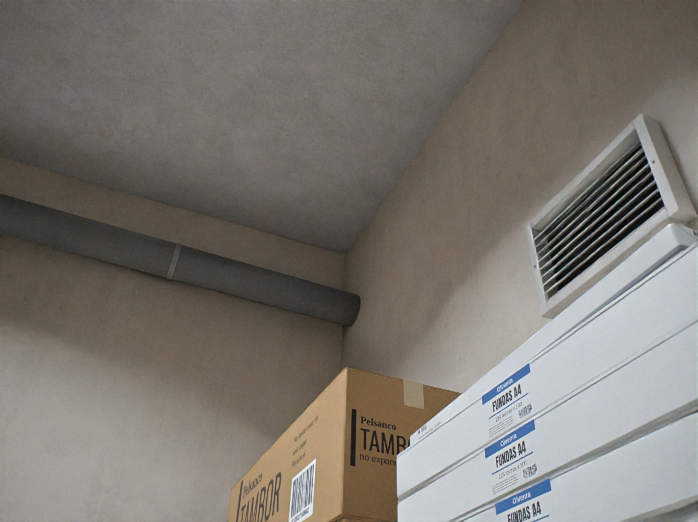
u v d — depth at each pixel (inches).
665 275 11.70
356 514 22.46
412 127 72.17
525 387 14.76
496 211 53.78
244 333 77.38
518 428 14.54
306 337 80.68
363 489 23.11
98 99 70.24
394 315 68.66
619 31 44.27
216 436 68.75
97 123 73.02
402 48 63.97
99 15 61.98
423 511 17.69
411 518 18.24
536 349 15.06
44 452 61.09
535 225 45.29
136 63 66.31
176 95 69.49
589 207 40.23
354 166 77.35
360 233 87.57
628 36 43.16
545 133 49.78
